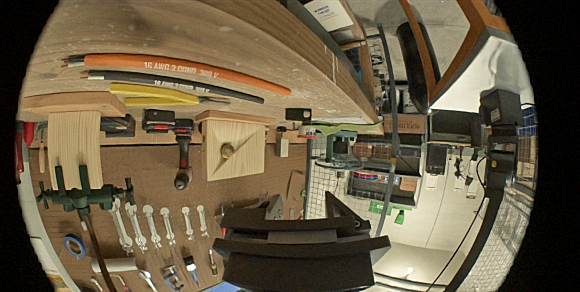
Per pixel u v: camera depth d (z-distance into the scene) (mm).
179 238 545
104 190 138
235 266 66
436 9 301
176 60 89
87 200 106
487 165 85
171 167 535
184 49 80
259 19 70
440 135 1202
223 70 118
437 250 1198
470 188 958
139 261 372
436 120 1464
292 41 93
